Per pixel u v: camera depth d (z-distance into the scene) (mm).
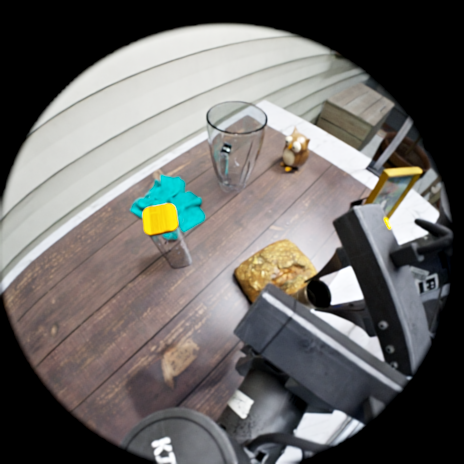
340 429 324
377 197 449
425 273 152
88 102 466
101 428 323
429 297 412
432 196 1342
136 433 77
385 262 119
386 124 2237
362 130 1427
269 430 117
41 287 443
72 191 610
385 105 1442
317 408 135
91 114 496
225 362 391
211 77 685
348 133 1530
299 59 937
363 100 1500
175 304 438
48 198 561
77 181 603
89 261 476
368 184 605
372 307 128
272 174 607
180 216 490
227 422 127
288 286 372
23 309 416
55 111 408
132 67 474
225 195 568
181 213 493
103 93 478
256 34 641
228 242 505
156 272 468
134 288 451
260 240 509
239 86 817
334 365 88
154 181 573
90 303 433
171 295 446
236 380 376
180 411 84
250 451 97
